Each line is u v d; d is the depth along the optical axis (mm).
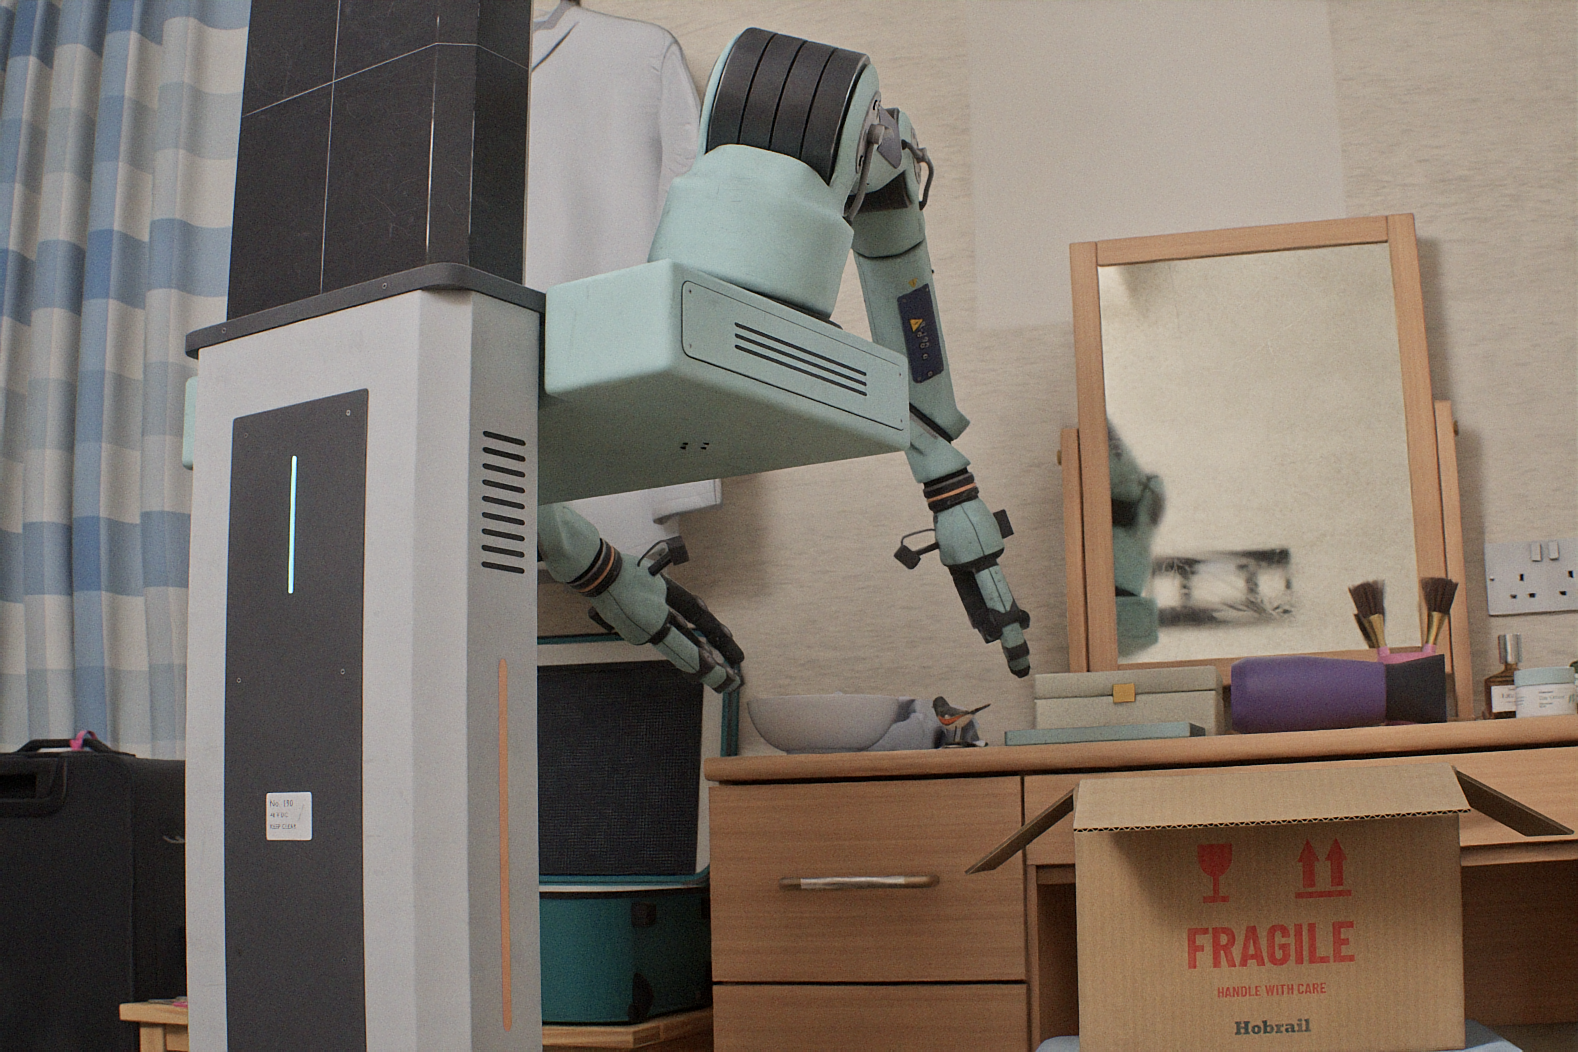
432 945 1159
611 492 1633
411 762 1176
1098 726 1874
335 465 1246
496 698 1215
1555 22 2237
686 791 2344
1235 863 1437
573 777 2394
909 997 1882
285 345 1294
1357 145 2290
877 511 2398
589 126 2413
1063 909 2023
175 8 2688
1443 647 2099
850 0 2522
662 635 1929
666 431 1403
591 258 2377
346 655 1217
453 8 1285
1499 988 2051
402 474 1213
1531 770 1740
